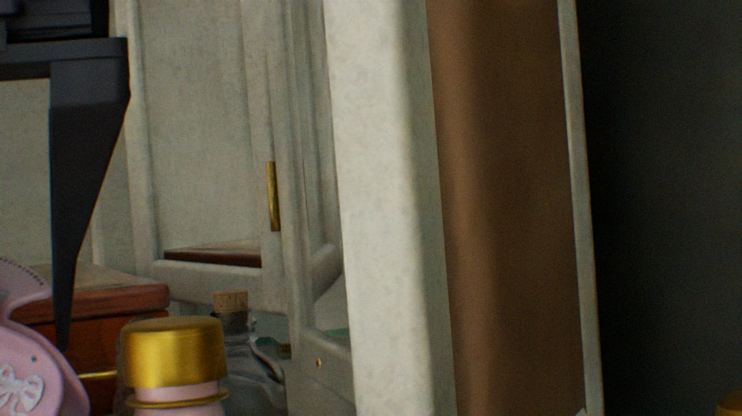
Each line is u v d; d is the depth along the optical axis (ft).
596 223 2.494
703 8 2.082
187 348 1.756
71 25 1.592
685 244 2.199
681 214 2.203
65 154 1.673
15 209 6.311
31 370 1.801
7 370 1.809
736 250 2.056
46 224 6.339
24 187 6.315
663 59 2.212
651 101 2.262
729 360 2.101
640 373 2.382
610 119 2.406
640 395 2.389
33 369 1.800
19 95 6.297
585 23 2.462
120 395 3.022
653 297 2.315
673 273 2.244
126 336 1.772
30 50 1.563
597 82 2.440
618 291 2.435
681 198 2.198
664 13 2.195
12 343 1.813
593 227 2.507
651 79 2.255
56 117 1.602
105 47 1.573
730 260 2.075
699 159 2.135
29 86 6.304
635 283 2.372
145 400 1.774
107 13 1.717
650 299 2.326
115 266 6.397
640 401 2.391
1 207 6.300
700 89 2.113
